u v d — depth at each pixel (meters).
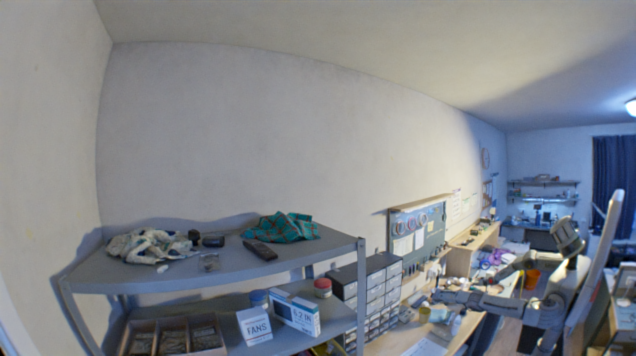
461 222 1.888
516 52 0.714
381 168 1.241
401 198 1.343
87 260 0.304
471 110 1.945
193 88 0.702
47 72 0.161
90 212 0.426
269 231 0.667
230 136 0.791
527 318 0.453
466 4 0.501
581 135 1.947
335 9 0.618
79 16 0.205
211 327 0.526
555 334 0.416
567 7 0.273
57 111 0.239
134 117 0.576
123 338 0.306
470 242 1.636
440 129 1.665
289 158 0.930
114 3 0.301
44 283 0.127
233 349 0.445
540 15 0.397
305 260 0.511
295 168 0.945
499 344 1.255
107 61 0.474
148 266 0.375
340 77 1.089
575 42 0.419
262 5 0.561
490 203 2.554
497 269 1.577
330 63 1.055
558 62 0.645
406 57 0.973
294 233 0.622
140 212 0.590
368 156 1.184
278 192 0.900
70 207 0.311
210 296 0.714
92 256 0.335
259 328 0.495
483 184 2.326
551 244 2.454
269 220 0.698
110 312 0.376
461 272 1.558
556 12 0.333
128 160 0.568
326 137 1.036
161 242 0.521
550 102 1.290
